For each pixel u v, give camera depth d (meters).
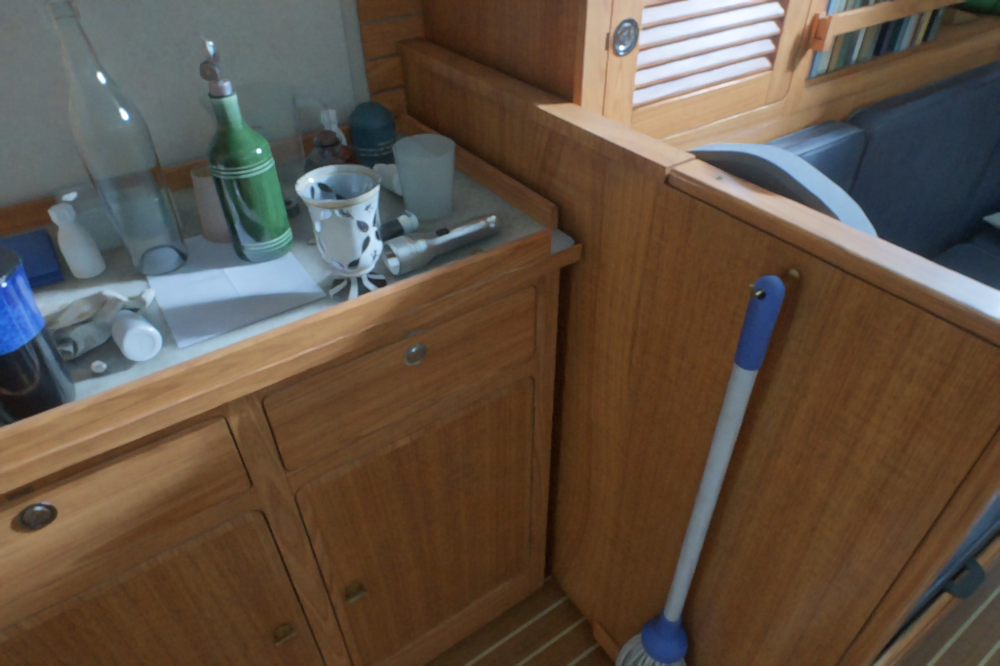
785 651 0.812
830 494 0.657
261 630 0.916
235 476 0.743
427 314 0.753
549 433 1.082
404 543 1.006
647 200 0.729
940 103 1.254
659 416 0.852
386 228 0.842
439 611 1.183
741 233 0.630
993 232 1.696
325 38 1.012
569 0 0.781
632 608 1.124
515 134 0.898
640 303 0.806
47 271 0.784
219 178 0.750
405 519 0.975
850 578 0.676
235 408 0.694
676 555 0.942
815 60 1.110
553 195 0.876
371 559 0.978
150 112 0.927
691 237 0.687
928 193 1.423
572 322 0.955
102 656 0.769
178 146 0.972
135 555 0.720
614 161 0.750
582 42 0.789
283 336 0.661
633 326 0.836
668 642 0.963
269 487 0.782
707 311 0.707
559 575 1.363
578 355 0.975
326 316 0.679
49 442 0.577
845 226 0.573
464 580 1.176
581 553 1.229
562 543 1.287
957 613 1.323
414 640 1.187
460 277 0.758
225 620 0.861
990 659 1.250
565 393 1.051
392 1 1.041
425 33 1.093
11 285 0.525
